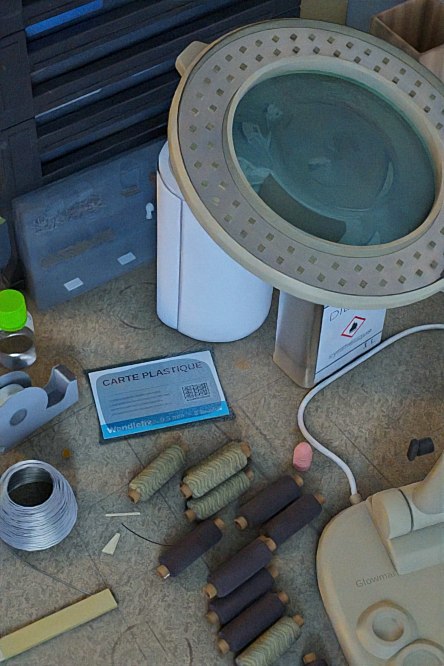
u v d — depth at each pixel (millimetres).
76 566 1158
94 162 1295
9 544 1171
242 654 1087
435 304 1367
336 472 1229
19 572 1153
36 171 1252
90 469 1225
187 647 1110
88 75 1207
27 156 1228
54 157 1303
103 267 1390
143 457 1235
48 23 1176
